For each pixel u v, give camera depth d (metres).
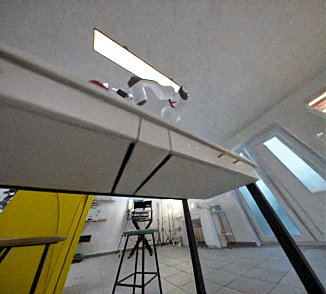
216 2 1.102
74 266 1.830
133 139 0.240
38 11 1.038
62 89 0.208
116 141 0.238
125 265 1.647
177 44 1.357
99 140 0.230
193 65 1.555
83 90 0.237
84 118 0.194
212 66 1.583
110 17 1.129
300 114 1.862
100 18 1.127
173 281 0.990
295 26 1.280
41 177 0.339
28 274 0.651
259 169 2.287
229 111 2.261
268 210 0.505
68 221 0.899
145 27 1.214
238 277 0.922
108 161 0.299
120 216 3.339
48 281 0.683
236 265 1.186
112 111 0.249
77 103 0.207
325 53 1.524
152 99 1.918
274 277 0.840
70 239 0.846
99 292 0.910
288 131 2.031
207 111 2.218
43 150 0.239
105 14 1.108
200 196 0.749
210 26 1.247
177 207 4.306
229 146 2.973
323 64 1.644
